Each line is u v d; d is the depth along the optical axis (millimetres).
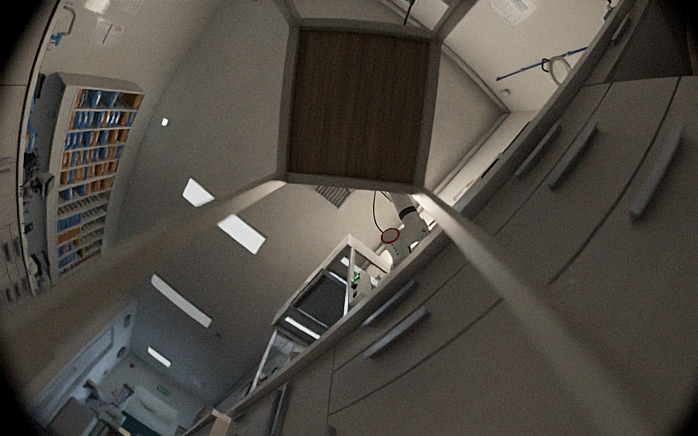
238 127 2212
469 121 2183
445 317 454
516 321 312
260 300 2923
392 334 517
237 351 3308
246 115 2173
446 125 2206
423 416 317
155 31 1322
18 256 689
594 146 346
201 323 3089
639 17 278
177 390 3839
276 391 785
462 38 1565
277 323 1891
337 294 1730
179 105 2097
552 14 744
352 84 546
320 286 1729
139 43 1267
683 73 299
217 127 2204
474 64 1790
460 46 1691
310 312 1805
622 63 350
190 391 3971
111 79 1234
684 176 149
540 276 324
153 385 3493
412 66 527
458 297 462
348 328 727
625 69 354
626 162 260
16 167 524
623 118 292
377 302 691
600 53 414
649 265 168
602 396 71
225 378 3624
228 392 3698
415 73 533
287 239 2625
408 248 1001
